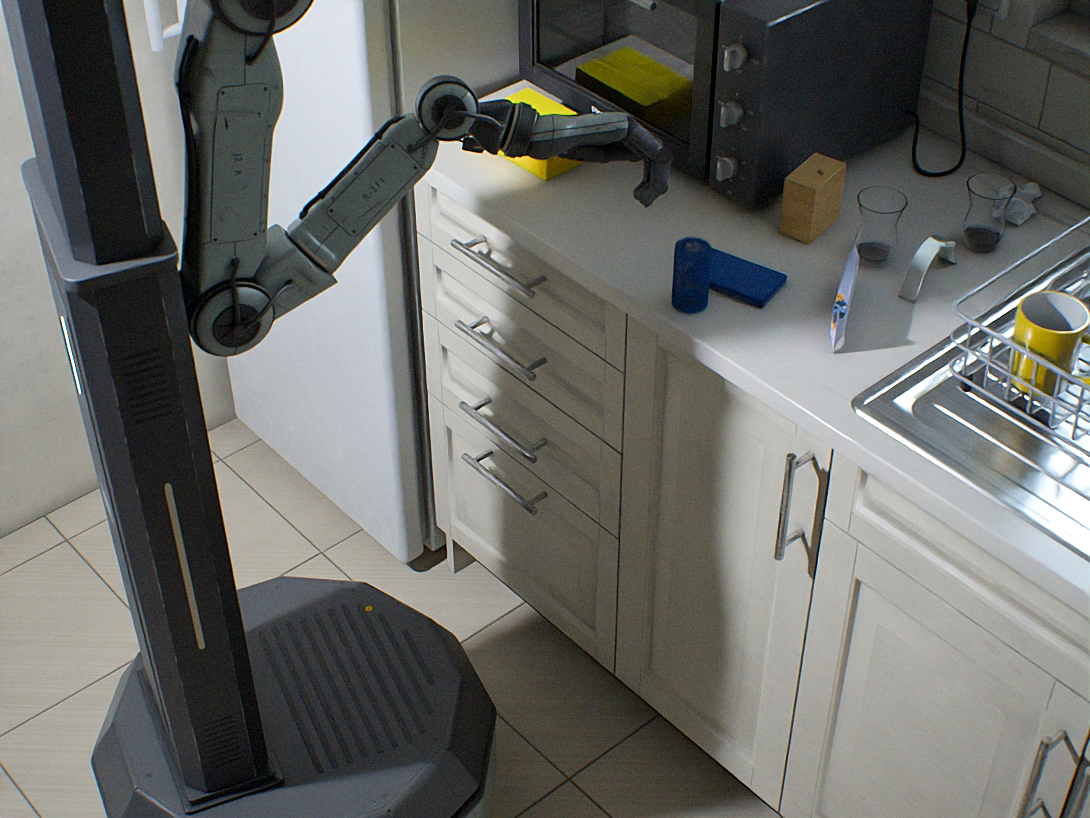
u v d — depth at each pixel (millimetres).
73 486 3040
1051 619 1753
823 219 2111
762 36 1978
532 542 2590
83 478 3047
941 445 1806
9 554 2950
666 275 2055
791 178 2075
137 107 1597
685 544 2250
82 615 2836
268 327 1889
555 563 2562
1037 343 1789
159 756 2282
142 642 2153
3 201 2634
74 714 2669
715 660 2323
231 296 1838
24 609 2847
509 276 2219
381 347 2559
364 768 2267
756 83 2023
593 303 2168
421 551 2878
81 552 2954
